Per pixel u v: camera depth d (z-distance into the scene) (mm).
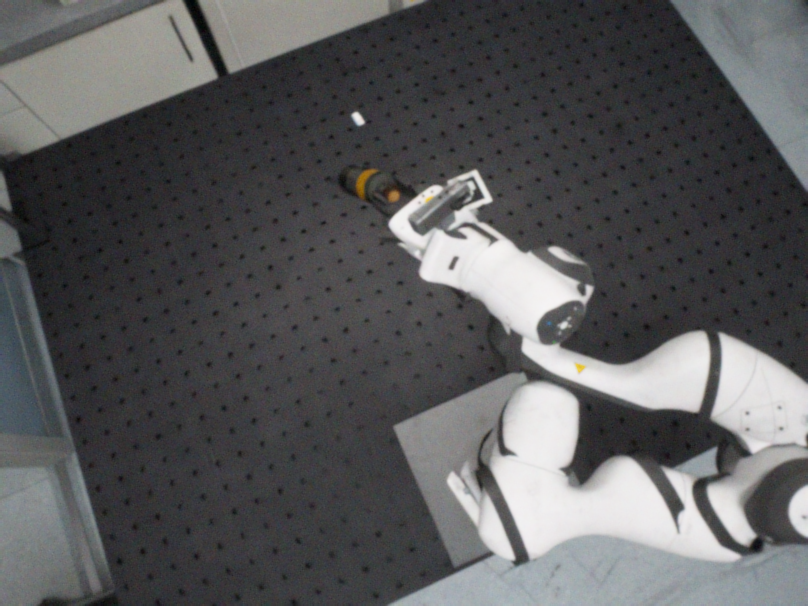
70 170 1296
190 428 1130
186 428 1130
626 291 1185
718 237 1213
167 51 1438
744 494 664
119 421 1137
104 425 1135
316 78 1346
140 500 1094
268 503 1088
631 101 1309
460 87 1341
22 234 1242
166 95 1575
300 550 1063
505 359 750
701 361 661
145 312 1198
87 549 1766
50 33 1225
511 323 651
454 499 1070
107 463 1115
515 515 698
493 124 1300
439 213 695
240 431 1126
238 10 1439
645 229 1222
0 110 1370
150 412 1145
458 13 1388
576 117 1301
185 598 1045
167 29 1376
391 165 1278
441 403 1132
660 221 1226
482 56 1352
